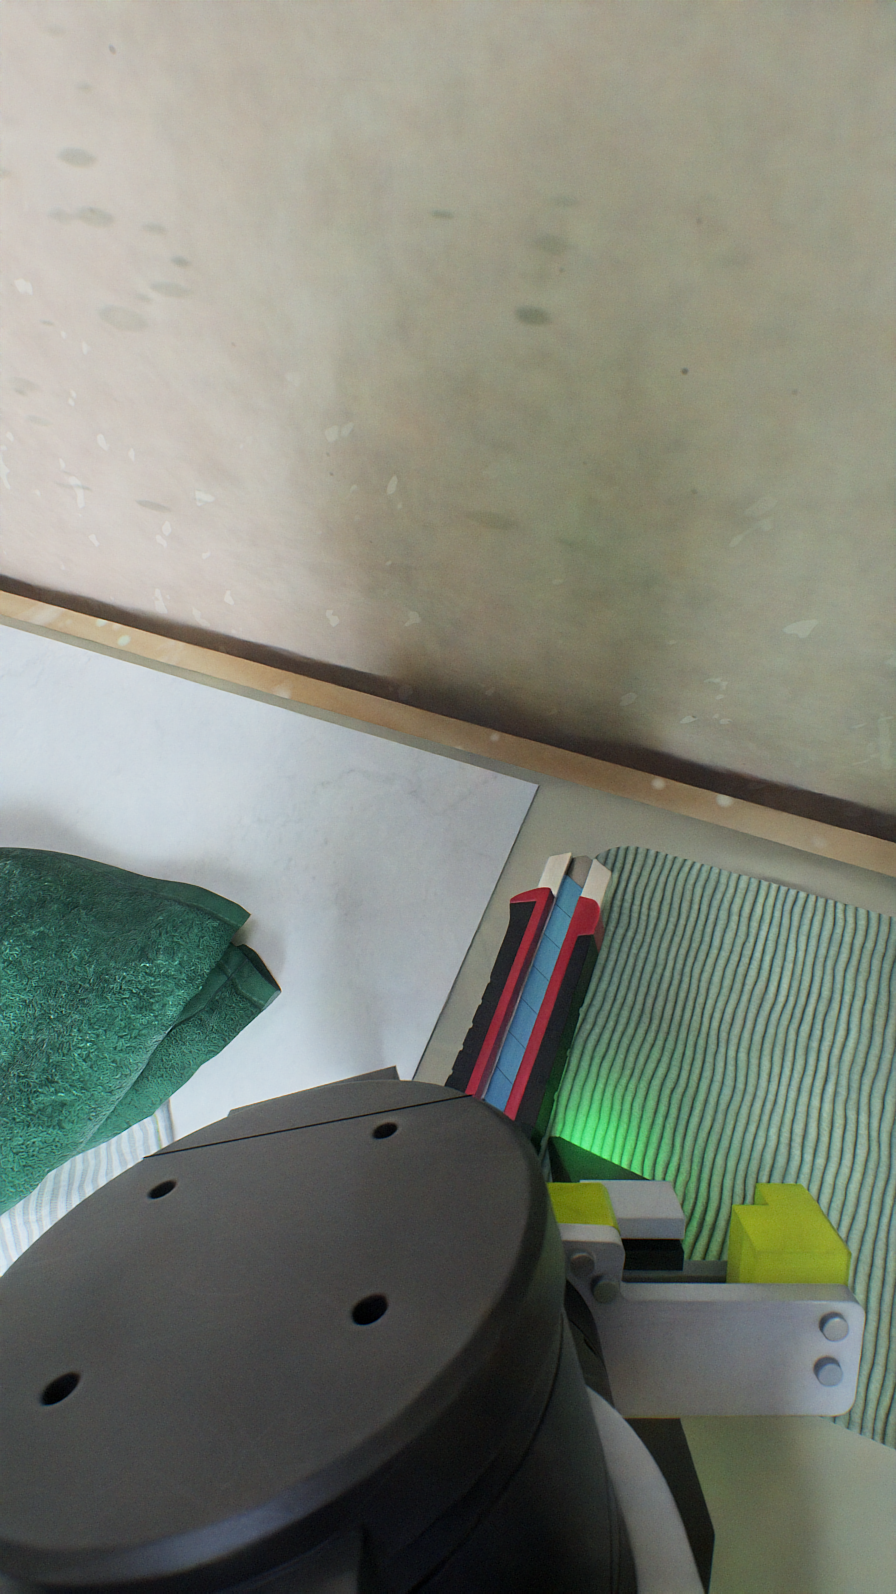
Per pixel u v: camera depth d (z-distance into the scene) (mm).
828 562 231
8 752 382
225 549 352
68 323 273
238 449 293
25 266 259
